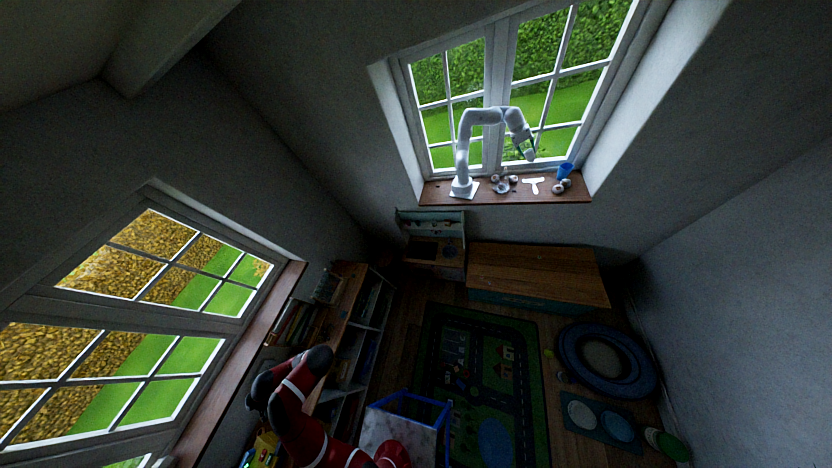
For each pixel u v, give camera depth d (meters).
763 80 0.538
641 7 0.635
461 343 1.663
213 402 1.020
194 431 0.959
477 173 1.399
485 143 1.194
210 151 0.914
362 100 0.892
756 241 0.762
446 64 0.911
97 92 0.628
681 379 1.024
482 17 0.580
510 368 1.462
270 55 0.820
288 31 0.730
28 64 0.382
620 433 1.120
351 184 1.478
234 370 1.094
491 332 1.639
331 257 1.704
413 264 1.825
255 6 0.687
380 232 2.100
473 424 1.350
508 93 0.942
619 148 0.831
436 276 1.970
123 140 0.683
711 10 0.492
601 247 1.373
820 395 0.591
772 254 0.716
